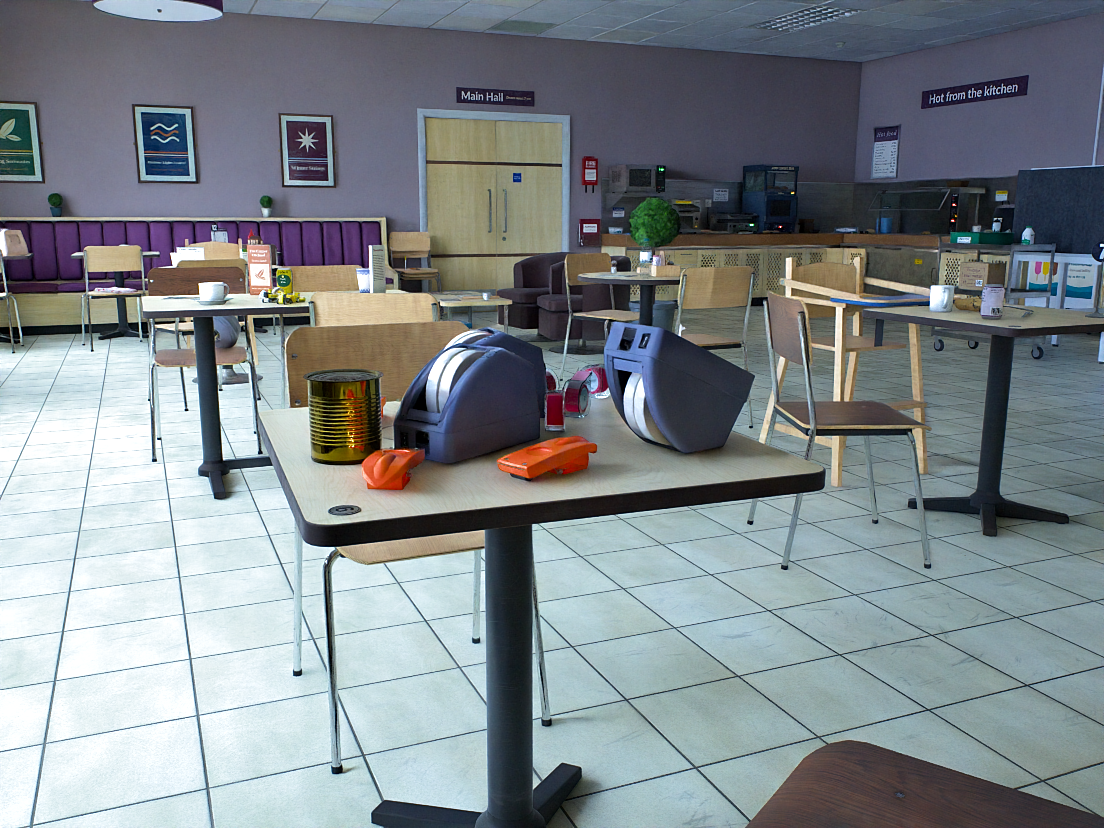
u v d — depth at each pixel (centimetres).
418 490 120.8
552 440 132.1
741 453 140.1
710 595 280.9
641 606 272.8
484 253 1087.0
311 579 292.4
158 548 319.3
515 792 159.0
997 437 347.2
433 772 191.3
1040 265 939.7
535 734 205.4
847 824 102.3
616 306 758.7
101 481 399.2
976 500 352.9
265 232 977.6
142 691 223.5
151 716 212.4
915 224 1170.2
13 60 878.8
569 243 1124.1
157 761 194.9
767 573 298.3
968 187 1055.2
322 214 1009.9
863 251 1170.3
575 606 272.7
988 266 749.4
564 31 1031.5
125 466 423.1
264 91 965.7
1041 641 251.1
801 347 290.1
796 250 1176.1
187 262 531.6
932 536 333.2
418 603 274.5
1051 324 309.3
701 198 1180.0
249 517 352.2
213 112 951.3
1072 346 823.2
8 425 504.6
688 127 1155.5
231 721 210.4
